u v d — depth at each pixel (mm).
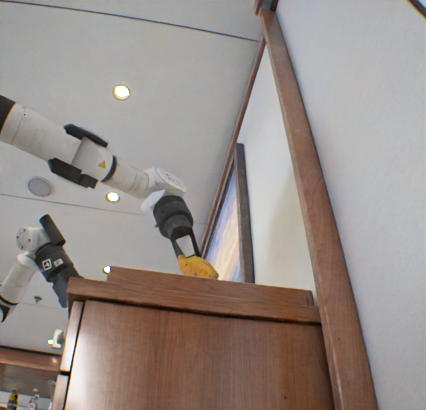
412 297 559
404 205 612
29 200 2412
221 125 2075
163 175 1120
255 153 1599
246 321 802
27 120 906
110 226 2559
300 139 1007
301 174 917
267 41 1380
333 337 657
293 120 1057
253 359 751
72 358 687
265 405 696
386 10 726
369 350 644
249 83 1811
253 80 1798
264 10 1554
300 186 896
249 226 1510
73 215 2495
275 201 1265
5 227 2569
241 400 695
